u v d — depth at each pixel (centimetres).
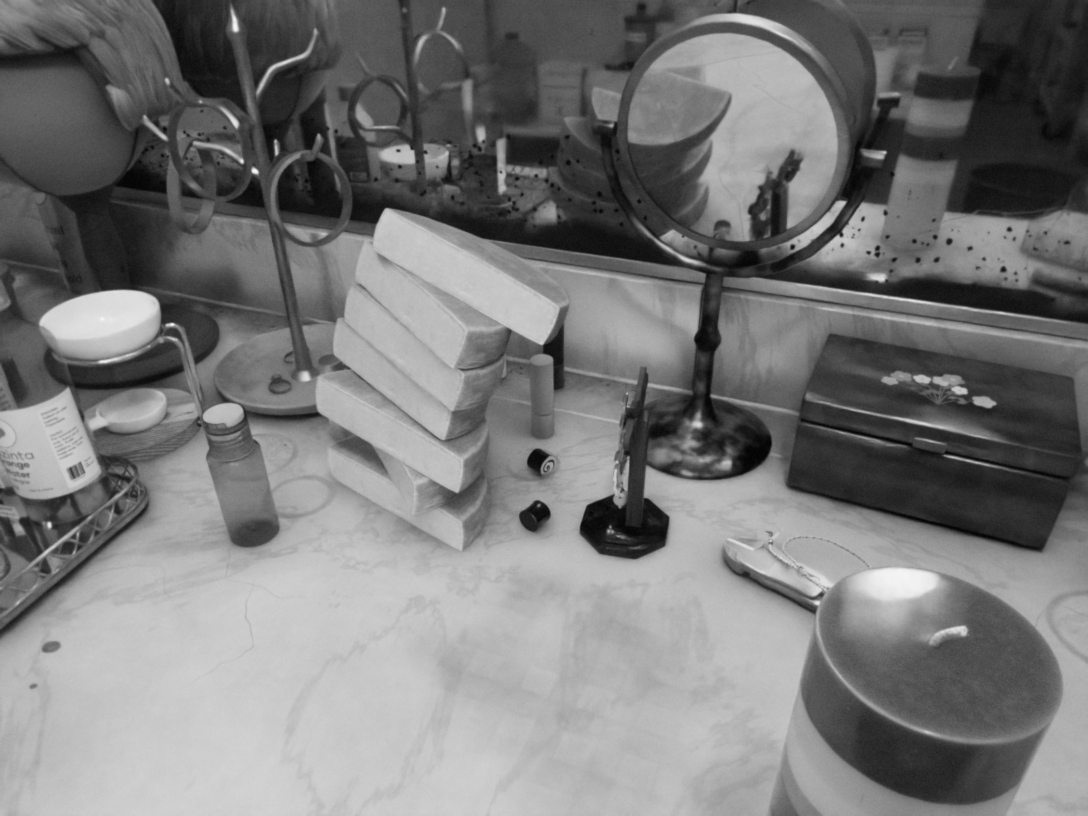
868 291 63.4
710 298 59.7
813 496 60.6
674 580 53.4
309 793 41.2
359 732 44.1
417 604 51.9
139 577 54.3
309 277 82.9
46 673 47.7
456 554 55.8
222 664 48.1
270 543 56.9
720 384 71.2
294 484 62.5
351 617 51.1
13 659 48.6
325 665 48.0
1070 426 53.5
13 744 43.8
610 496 59.8
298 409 68.4
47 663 48.4
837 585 25.2
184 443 67.3
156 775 42.2
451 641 49.4
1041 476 52.4
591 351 74.6
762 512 59.1
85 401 72.8
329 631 50.1
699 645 48.9
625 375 74.5
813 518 58.5
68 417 54.1
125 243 90.6
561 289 53.2
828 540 54.8
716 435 64.2
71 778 42.1
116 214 88.8
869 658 22.8
